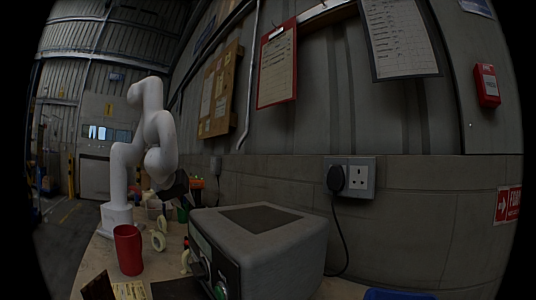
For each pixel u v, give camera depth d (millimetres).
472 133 151
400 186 310
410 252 264
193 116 1644
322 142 549
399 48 290
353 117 480
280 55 607
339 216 427
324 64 553
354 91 469
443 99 250
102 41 2111
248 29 966
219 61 1072
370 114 430
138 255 270
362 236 370
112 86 2712
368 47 358
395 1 273
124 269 224
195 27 2413
